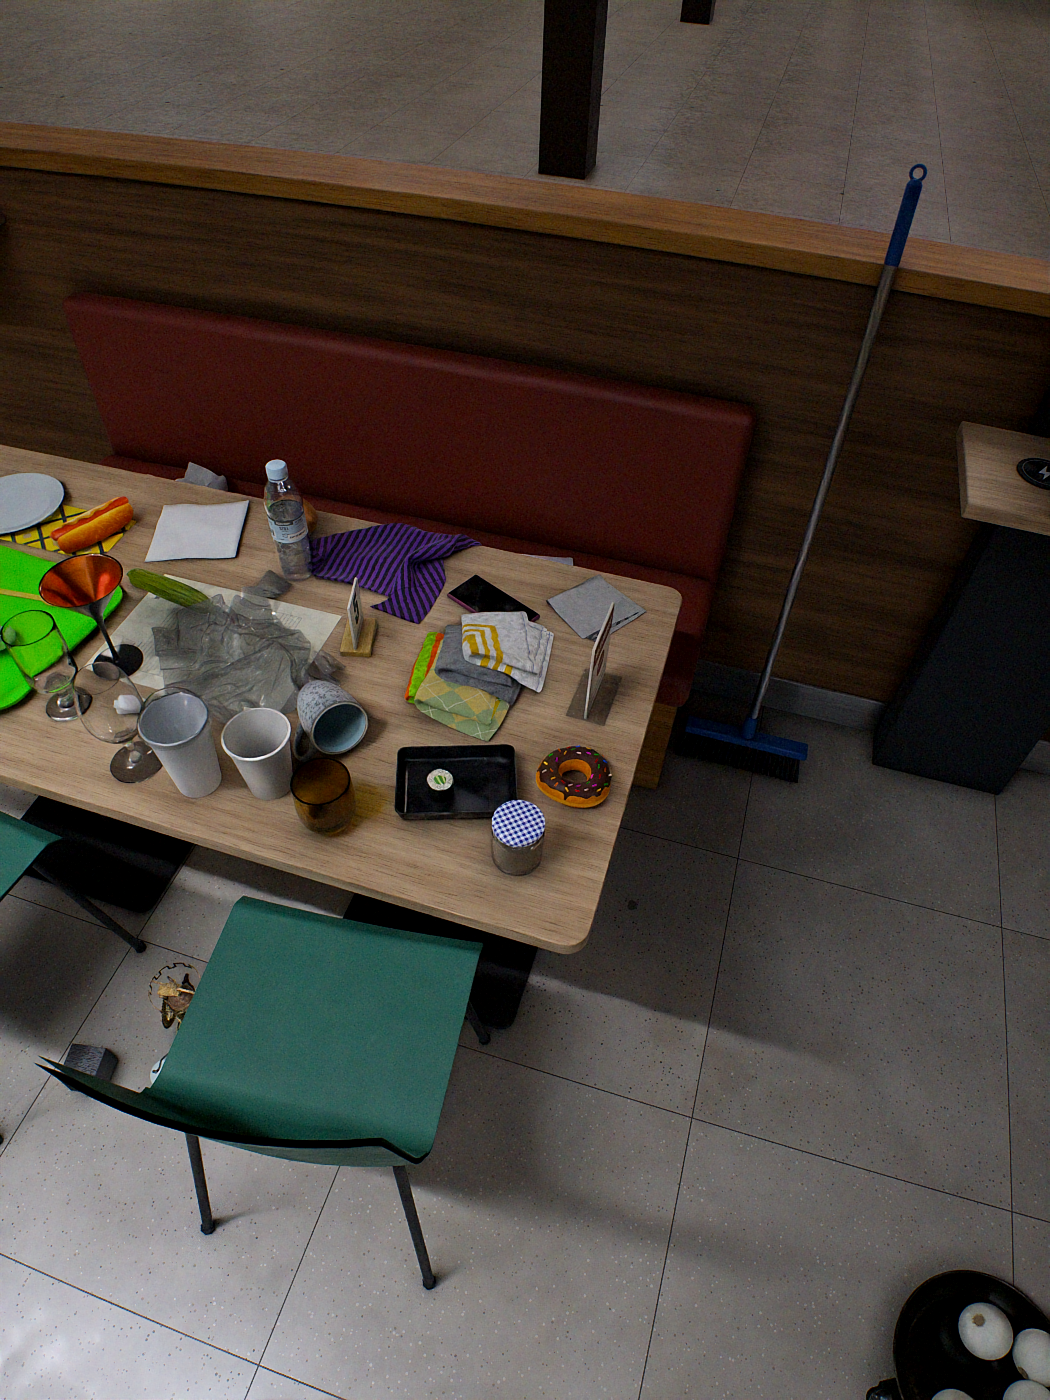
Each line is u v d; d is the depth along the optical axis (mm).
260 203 1735
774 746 2116
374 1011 1309
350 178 1664
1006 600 1757
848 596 2012
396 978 1343
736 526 1966
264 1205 1522
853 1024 1771
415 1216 1292
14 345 2194
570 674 1376
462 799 1212
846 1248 1502
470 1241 1497
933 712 2029
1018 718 1966
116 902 1884
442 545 1532
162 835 1999
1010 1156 1606
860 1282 1467
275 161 1723
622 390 1743
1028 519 1347
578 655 1404
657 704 1922
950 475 1728
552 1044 1730
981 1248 1503
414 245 1710
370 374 1865
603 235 1574
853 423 1712
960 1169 1590
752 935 1898
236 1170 1558
